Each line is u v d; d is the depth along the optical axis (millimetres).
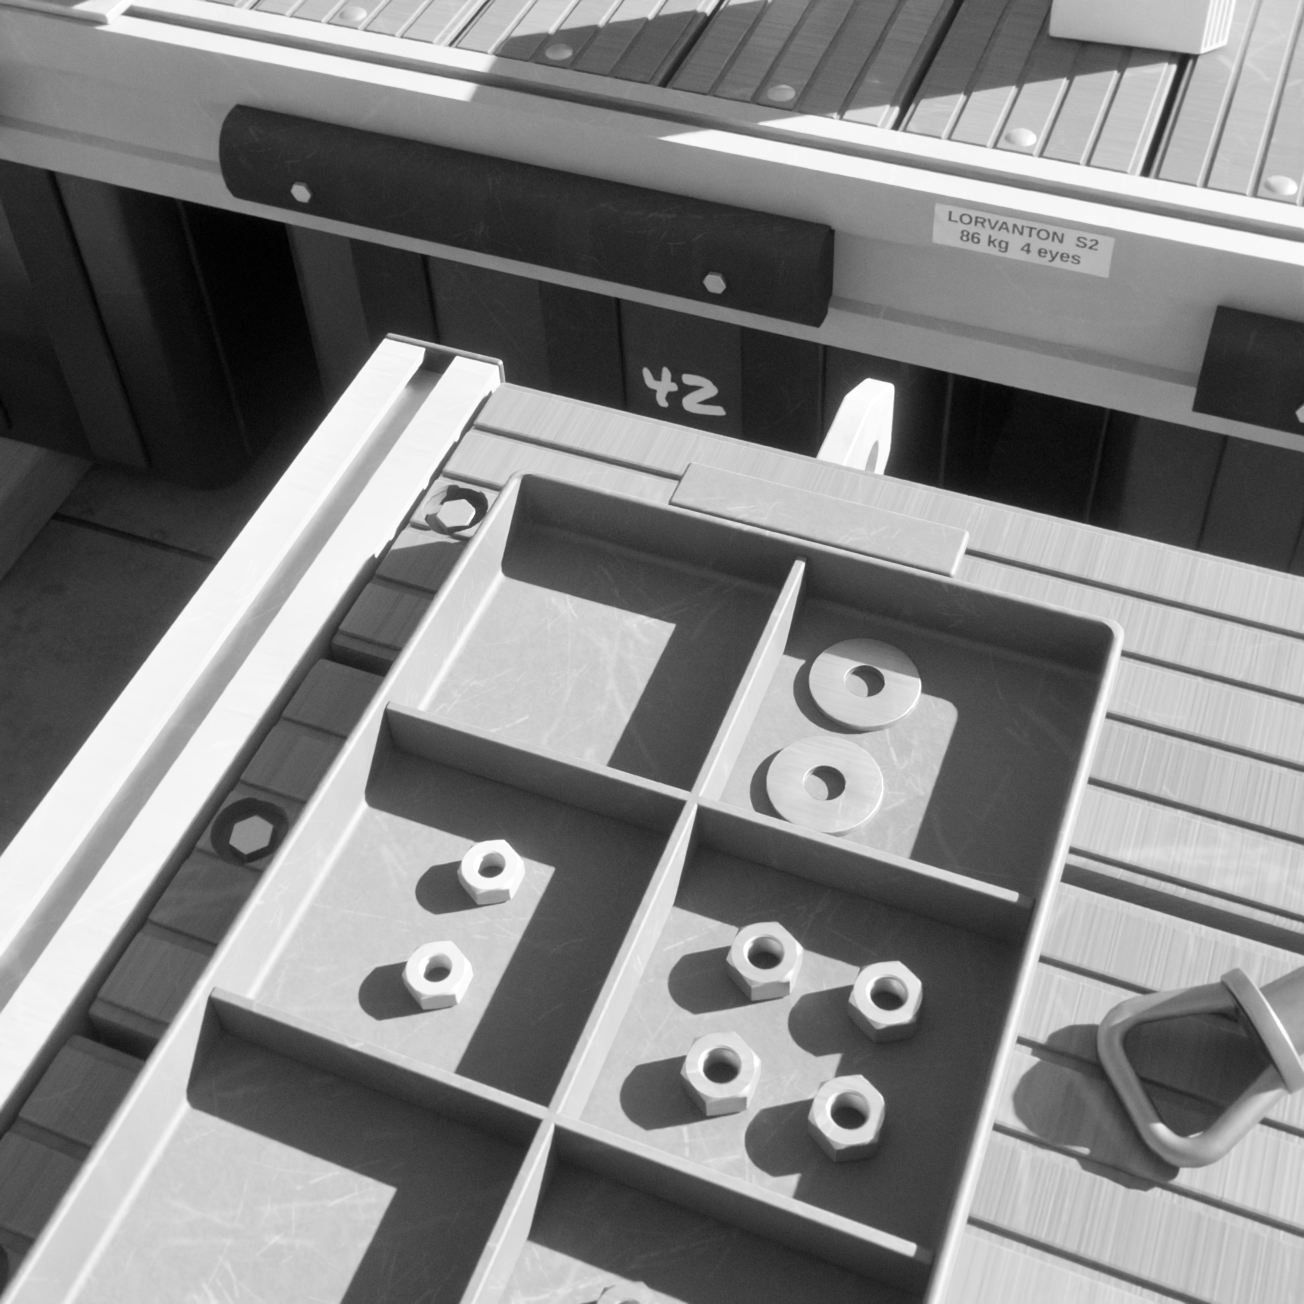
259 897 516
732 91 1097
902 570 592
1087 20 1104
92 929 544
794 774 565
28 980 533
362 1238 472
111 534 1694
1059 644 586
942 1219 469
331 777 544
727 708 561
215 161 1232
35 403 1627
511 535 635
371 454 699
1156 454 1173
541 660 605
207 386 1547
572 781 553
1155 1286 460
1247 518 1173
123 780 586
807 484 662
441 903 541
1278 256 964
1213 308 1006
